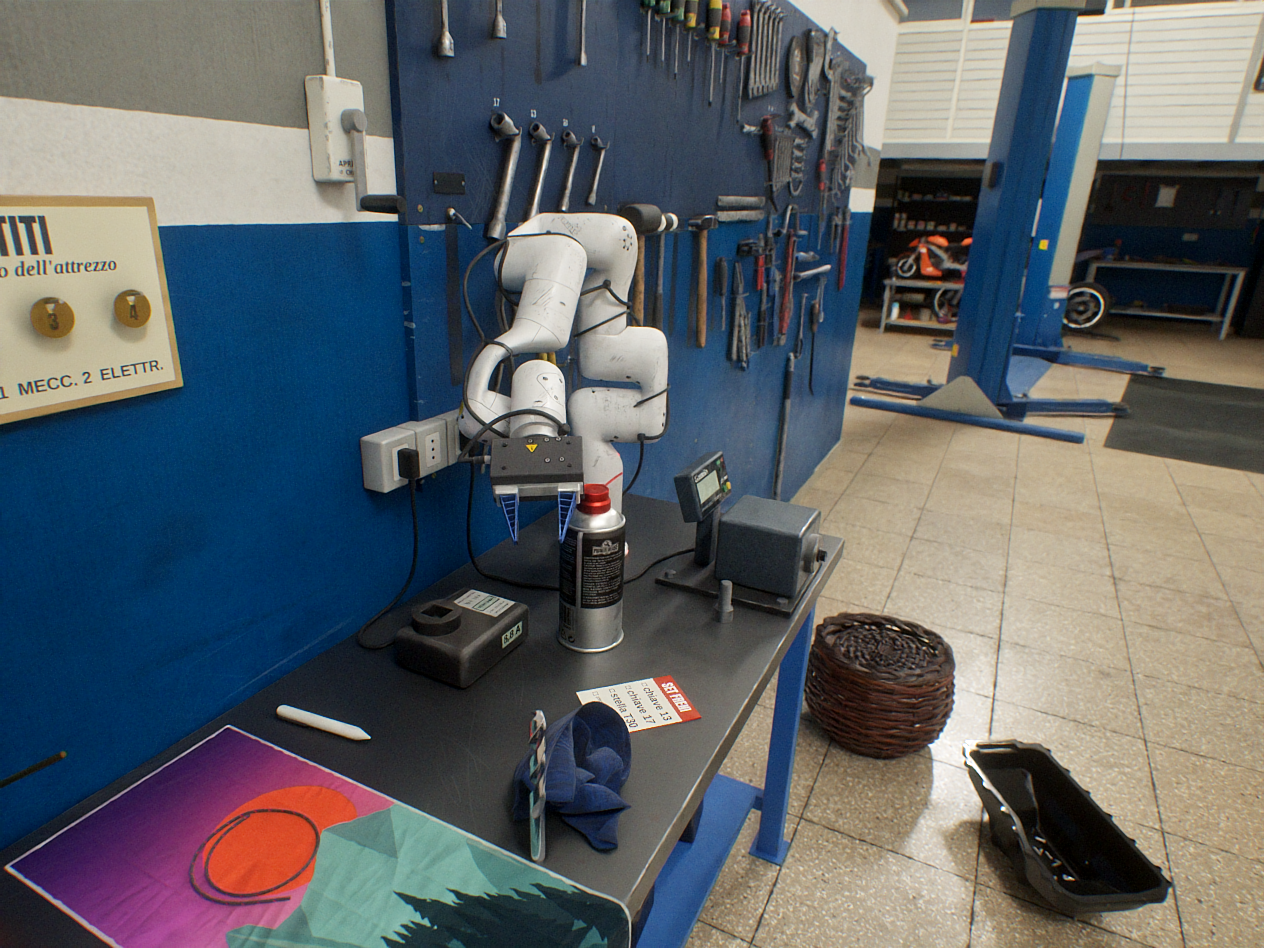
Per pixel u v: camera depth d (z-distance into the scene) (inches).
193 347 35.32
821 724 86.07
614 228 48.36
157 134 32.14
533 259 45.80
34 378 29.27
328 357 42.42
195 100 33.28
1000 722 92.07
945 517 151.98
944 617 115.12
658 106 69.83
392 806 33.93
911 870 71.24
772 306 113.68
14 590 30.56
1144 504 161.87
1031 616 116.15
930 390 237.09
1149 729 91.63
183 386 35.25
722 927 65.11
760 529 51.09
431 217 46.49
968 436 205.80
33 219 28.26
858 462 182.57
